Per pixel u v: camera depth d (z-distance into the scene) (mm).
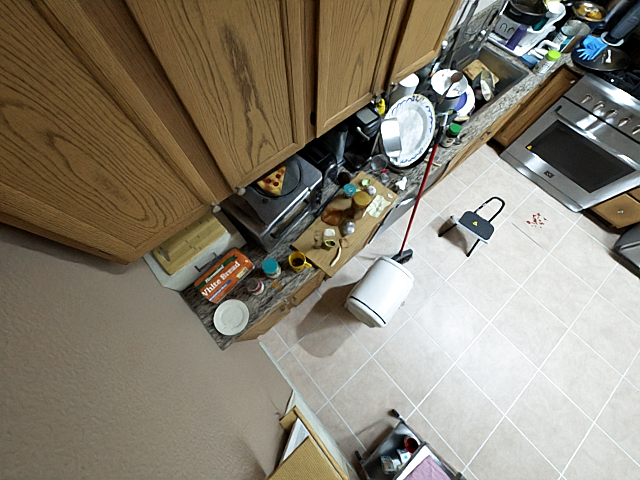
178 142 590
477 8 1601
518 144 2408
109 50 377
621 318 2079
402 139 1433
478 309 2089
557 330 2039
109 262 813
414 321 2048
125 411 476
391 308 1482
